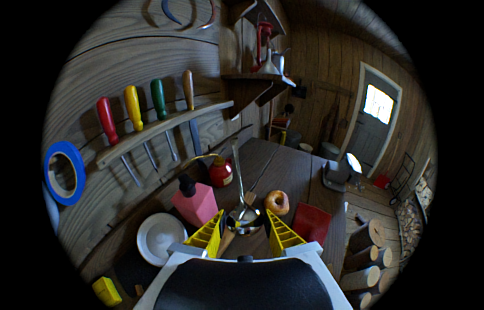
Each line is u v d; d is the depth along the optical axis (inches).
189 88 9.05
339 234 8.72
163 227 8.74
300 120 75.13
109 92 3.75
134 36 2.65
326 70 45.34
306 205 13.00
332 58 37.59
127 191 7.42
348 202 44.41
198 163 14.40
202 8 4.94
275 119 45.28
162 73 7.21
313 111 66.24
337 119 55.50
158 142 9.79
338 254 6.64
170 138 10.97
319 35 31.54
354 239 23.81
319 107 62.24
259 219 4.55
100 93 3.03
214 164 15.26
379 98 59.93
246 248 9.48
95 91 2.52
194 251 2.12
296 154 23.51
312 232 9.18
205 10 5.42
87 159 3.31
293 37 42.20
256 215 4.57
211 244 2.78
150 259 5.59
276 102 46.74
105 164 4.00
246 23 12.52
